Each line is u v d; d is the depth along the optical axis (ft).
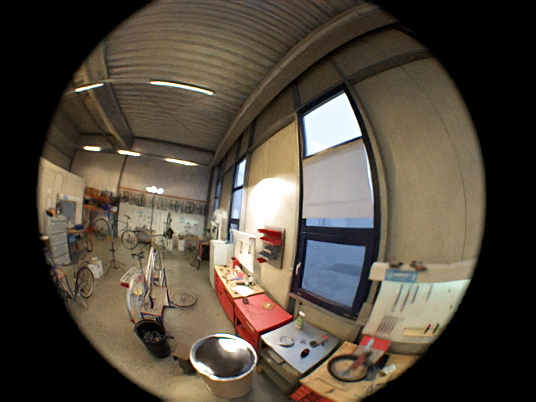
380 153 3.013
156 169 19.167
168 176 20.468
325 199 4.445
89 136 8.063
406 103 1.677
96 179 10.890
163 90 8.789
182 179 21.947
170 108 12.006
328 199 4.346
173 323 4.020
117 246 10.210
